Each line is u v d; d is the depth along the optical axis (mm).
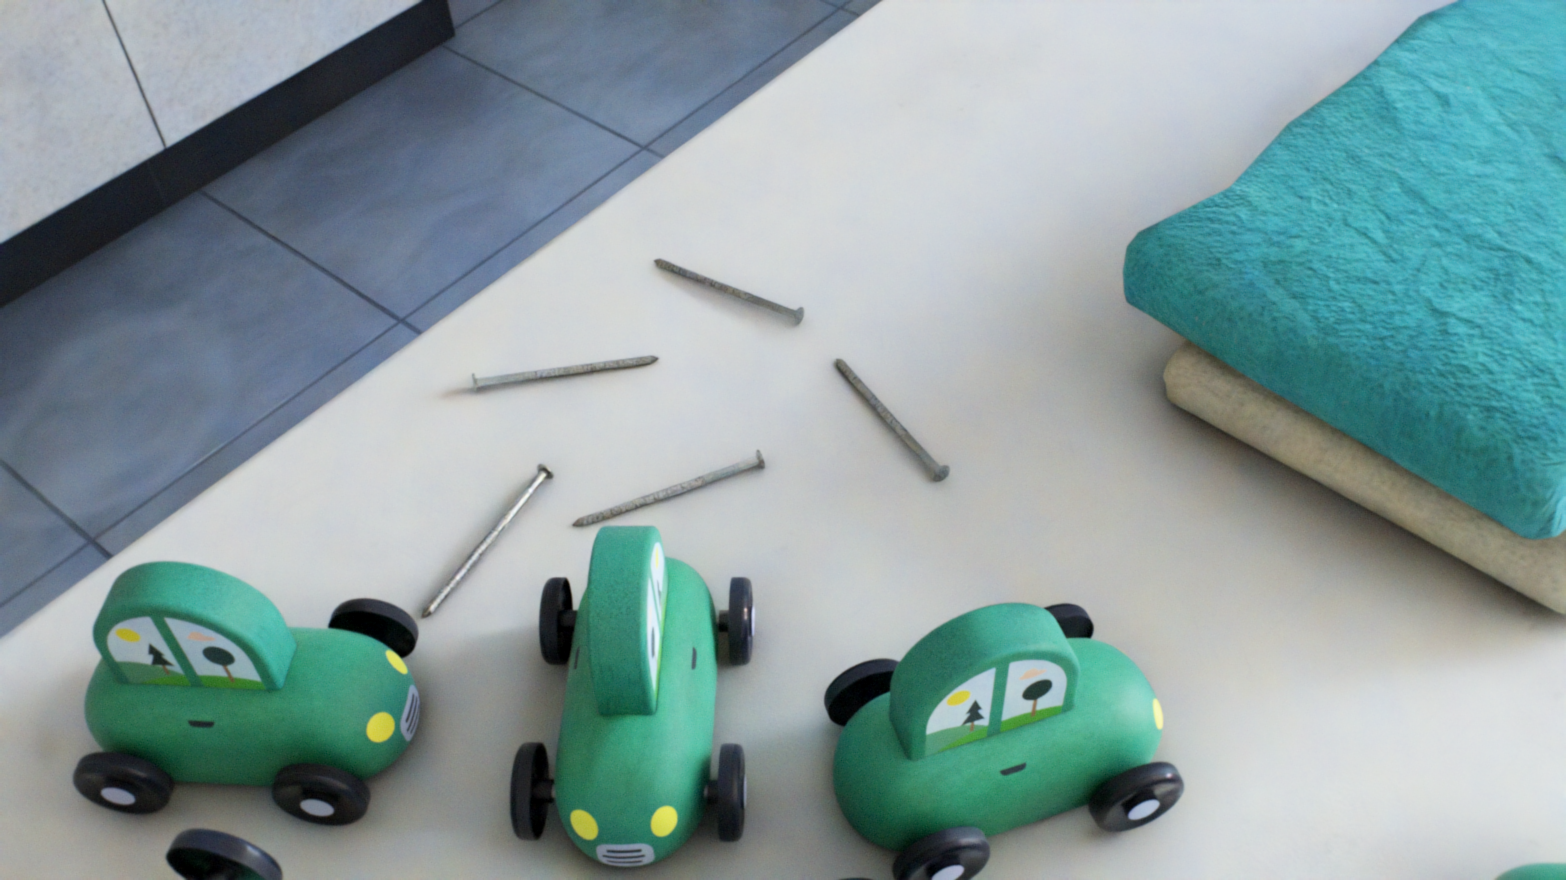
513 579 538
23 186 1632
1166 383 570
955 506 554
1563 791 468
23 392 1662
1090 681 455
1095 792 461
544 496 564
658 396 597
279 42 1806
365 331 1711
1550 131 585
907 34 766
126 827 476
